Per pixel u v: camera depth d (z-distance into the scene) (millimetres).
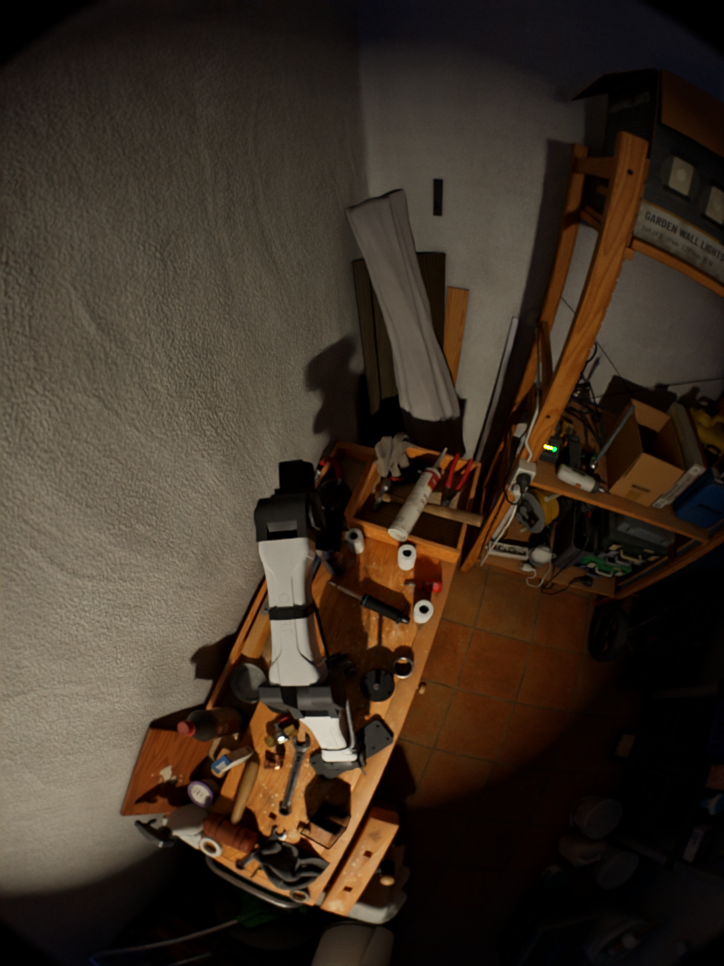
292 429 828
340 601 797
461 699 1324
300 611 358
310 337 767
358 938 318
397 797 1082
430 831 960
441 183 649
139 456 409
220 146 275
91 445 322
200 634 648
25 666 230
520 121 396
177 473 496
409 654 715
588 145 369
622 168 201
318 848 452
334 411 1060
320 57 251
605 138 289
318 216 588
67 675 301
